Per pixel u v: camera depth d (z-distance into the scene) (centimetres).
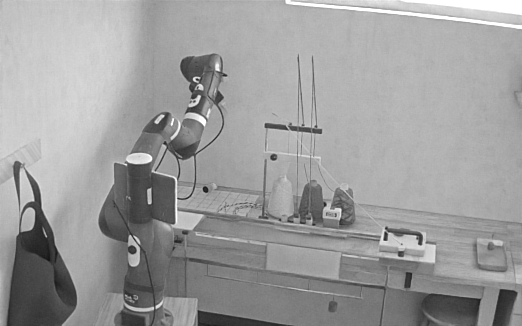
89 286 289.6
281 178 305.3
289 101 320.4
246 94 324.1
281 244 273.7
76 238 273.6
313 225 291.0
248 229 283.4
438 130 308.1
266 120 325.8
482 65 294.3
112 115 293.7
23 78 222.1
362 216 313.7
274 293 353.4
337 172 325.5
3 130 214.5
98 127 282.0
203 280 360.9
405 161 316.2
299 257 272.6
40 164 240.1
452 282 264.5
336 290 344.7
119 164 239.1
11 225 225.2
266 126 283.3
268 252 275.2
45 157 243.0
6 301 225.8
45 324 225.6
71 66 253.2
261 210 316.1
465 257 278.3
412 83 304.4
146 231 236.3
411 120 309.7
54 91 243.4
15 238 228.5
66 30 245.6
